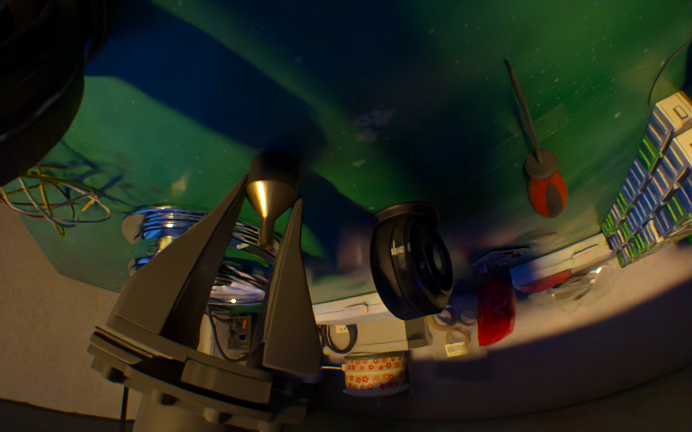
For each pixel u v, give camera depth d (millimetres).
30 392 216
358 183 143
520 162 133
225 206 100
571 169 140
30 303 306
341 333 601
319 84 88
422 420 480
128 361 56
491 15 64
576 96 89
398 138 115
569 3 54
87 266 271
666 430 91
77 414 285
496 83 88
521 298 465
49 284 367
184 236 85
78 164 102
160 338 61
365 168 132
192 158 114
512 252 275
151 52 65
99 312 457
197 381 60
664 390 158
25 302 295
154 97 81
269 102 92
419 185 149
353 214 174
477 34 71
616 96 85
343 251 233
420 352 567
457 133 113
